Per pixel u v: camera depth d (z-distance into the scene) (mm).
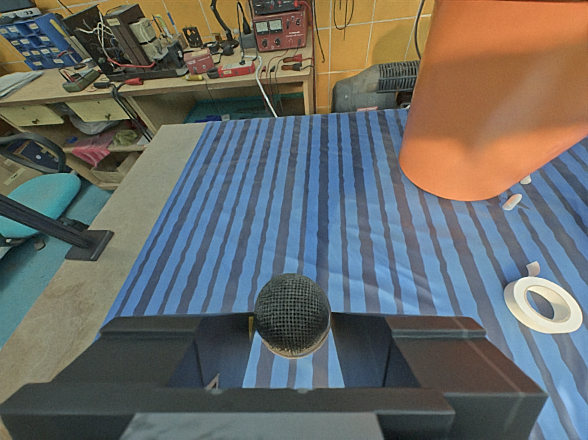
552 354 224
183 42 1139
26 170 1415
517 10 158
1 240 911
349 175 399
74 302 326
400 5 950
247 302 293
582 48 153
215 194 416
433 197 349
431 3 936
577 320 224
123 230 395
